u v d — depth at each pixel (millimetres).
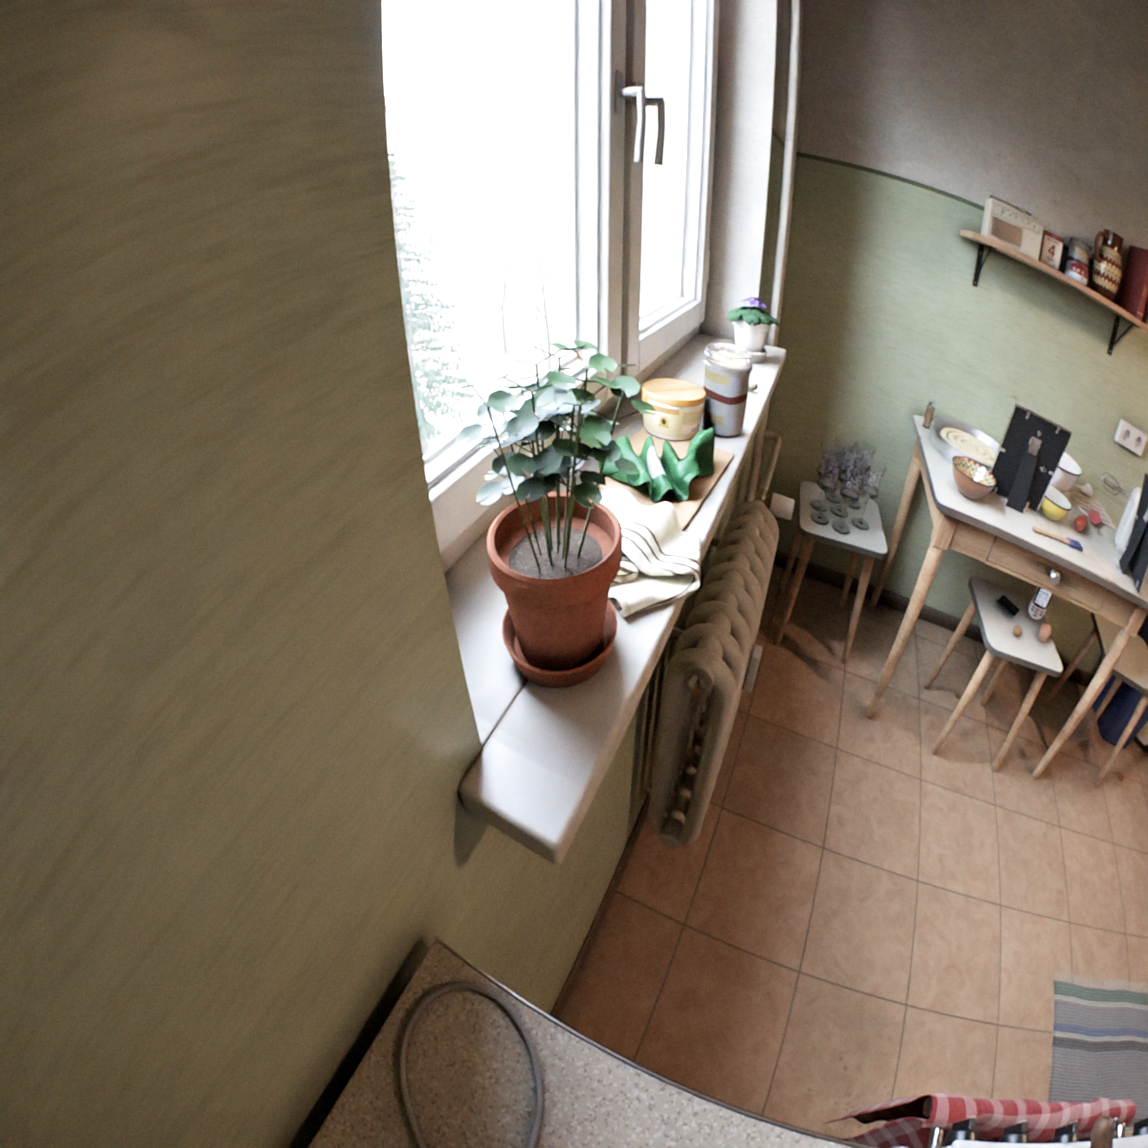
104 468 103
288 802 212
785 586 2001
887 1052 829
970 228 1147
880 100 1087
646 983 1023
